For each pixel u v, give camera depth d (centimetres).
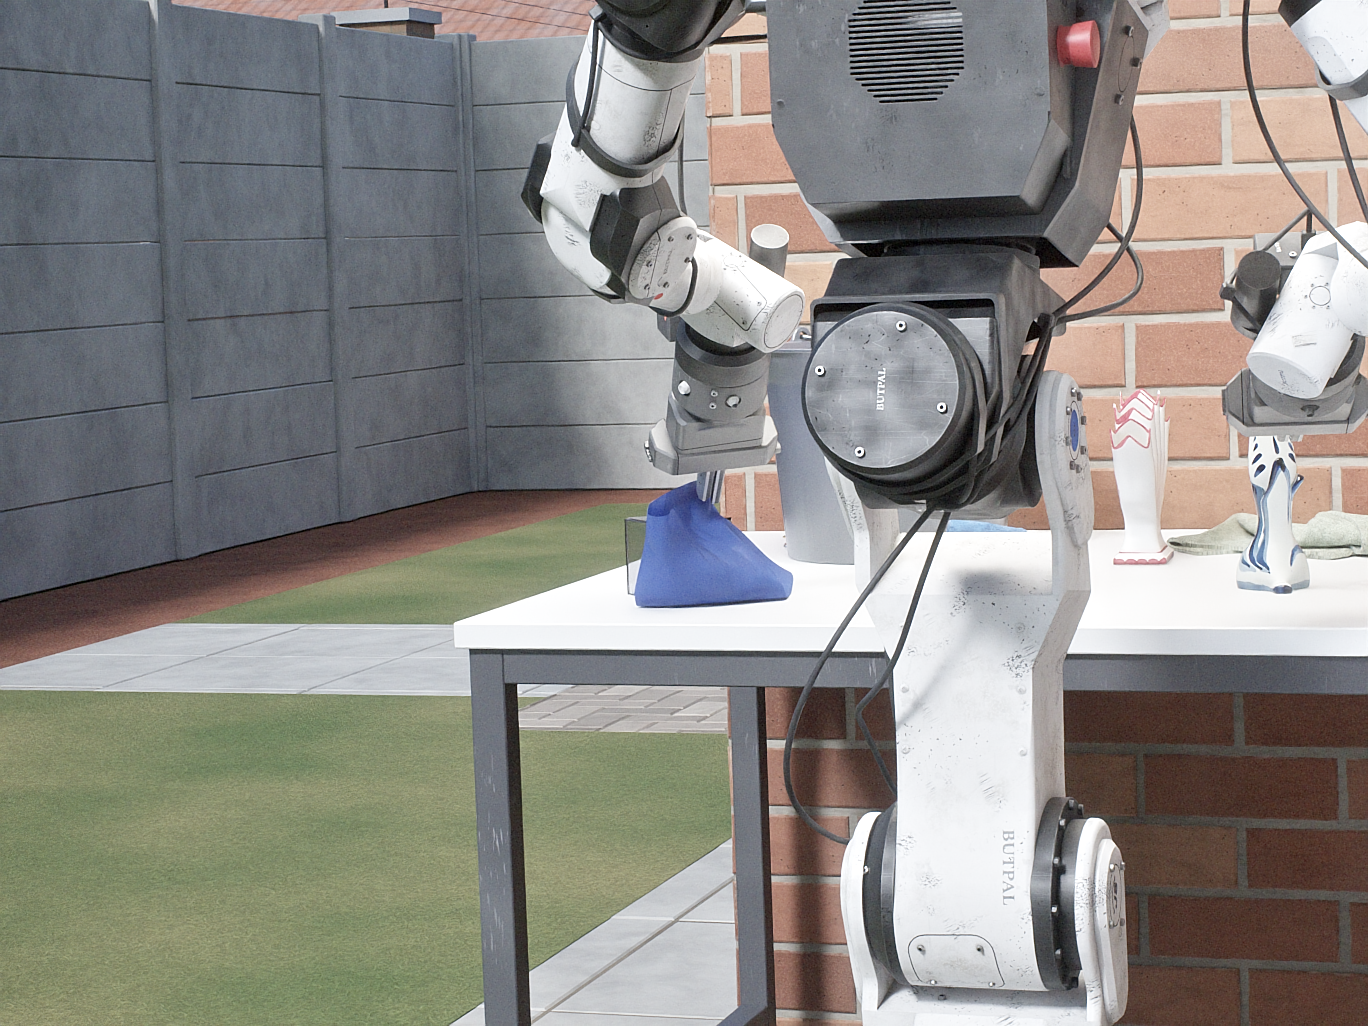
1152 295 348.3
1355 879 347.2
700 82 1372.9
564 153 238.3
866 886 222.7
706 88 362.7
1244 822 351.0
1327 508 344.3
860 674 267.6
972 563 222.9
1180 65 344.9
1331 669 254.5
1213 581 289.3
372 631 907.0
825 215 212.8
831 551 316.4
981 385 200.3
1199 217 345.9
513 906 280.5
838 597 287.4
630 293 245.2
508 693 279.6
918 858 220.2
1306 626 254.6
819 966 368.6
